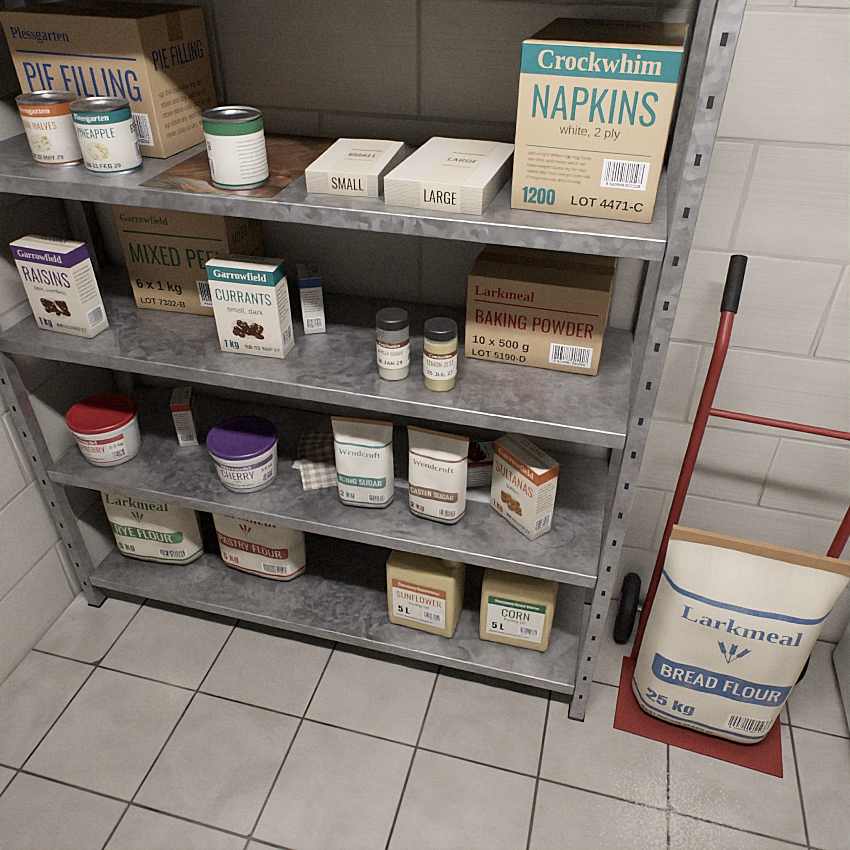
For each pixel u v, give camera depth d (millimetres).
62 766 1724
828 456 1703
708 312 1579
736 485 1816
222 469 1705
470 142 1364
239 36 1500
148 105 1365
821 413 1646
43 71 1398
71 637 2026
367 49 1451
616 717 1831
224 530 1955
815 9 1231
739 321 1573
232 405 2049
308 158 1430
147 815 1633
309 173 1243
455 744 1776
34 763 1730
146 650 1993
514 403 1392
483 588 1753
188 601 1979
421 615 1842
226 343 1530
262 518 1701
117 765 1727
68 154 1365
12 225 1702
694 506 1886
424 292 1731
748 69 1304
